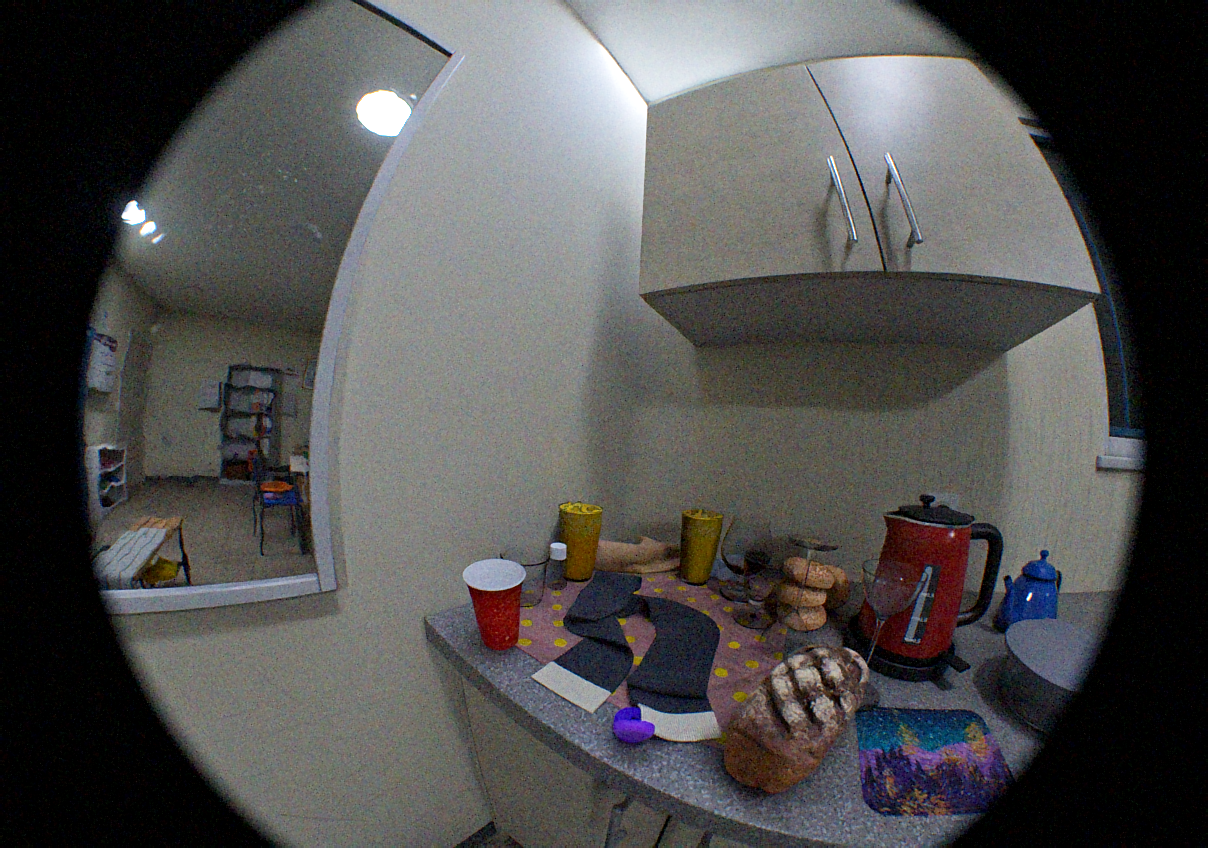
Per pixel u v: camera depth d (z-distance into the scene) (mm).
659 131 494
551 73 461
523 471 558
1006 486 341
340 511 295
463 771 389
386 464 349
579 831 243
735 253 416
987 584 216
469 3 224
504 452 519
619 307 793
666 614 446
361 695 276
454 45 259
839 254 327
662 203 489
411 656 357
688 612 458
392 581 348
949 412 434
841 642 334
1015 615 195
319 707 218
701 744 201
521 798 316
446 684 400
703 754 189
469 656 308
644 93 833
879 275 306
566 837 257
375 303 314
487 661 306
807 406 623
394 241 316
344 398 297
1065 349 230
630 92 767
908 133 224
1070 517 217
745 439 703
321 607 259
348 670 270
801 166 343
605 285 733
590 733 217
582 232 641
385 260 312
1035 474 293
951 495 418
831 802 107
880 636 272
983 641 216
